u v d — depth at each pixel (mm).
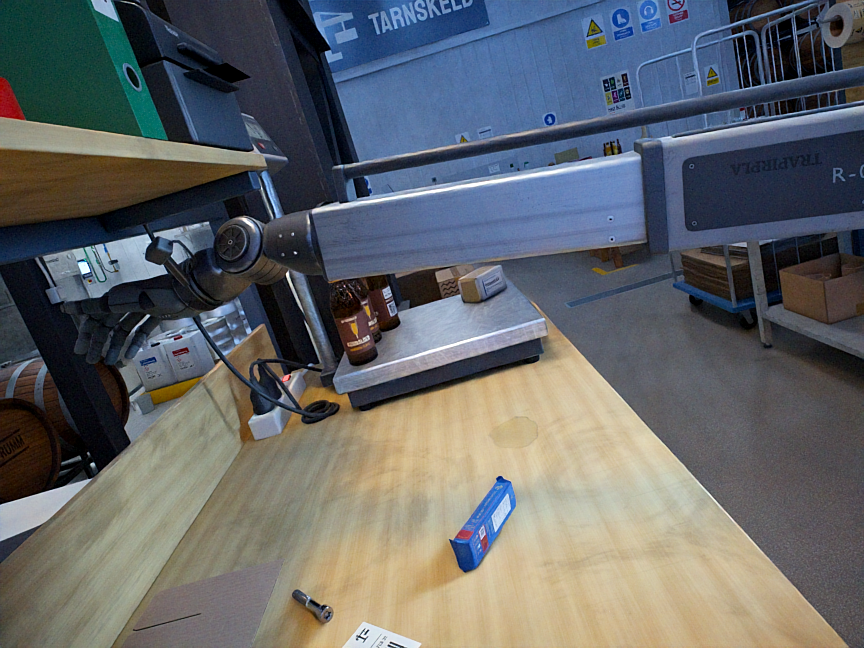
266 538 739
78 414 3160
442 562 593
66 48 468
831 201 423
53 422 3240
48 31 465
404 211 526
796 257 2941
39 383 3263
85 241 786
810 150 416
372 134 7914
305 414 1049
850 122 405
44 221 715
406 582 580
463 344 1021
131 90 490
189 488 862
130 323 692
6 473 2760
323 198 1805
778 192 431
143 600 685
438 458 810
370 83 7750
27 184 441
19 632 520
